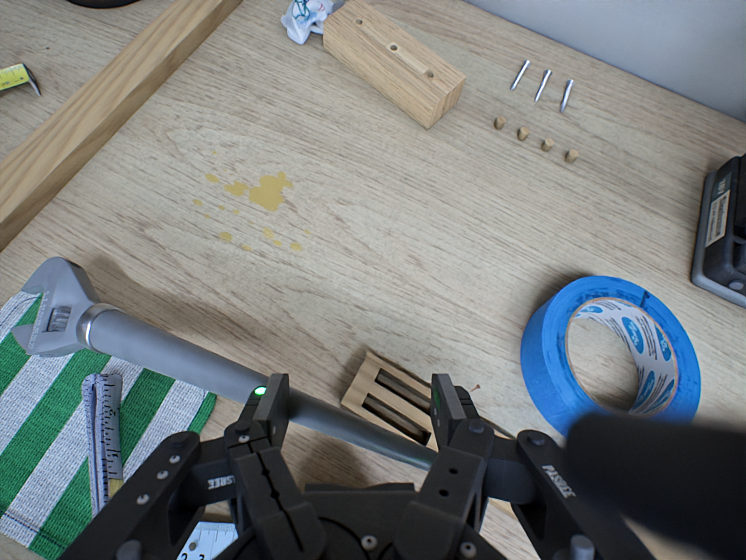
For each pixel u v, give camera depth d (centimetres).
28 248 32.9
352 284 34.2
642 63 46.4
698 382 29.6
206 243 34.5
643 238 38.7
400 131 41.0
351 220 36.6
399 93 40.7
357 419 17.8
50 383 28.9
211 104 40.1
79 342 23.9
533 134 42.4
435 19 47.9
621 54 46.6
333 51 43.4
